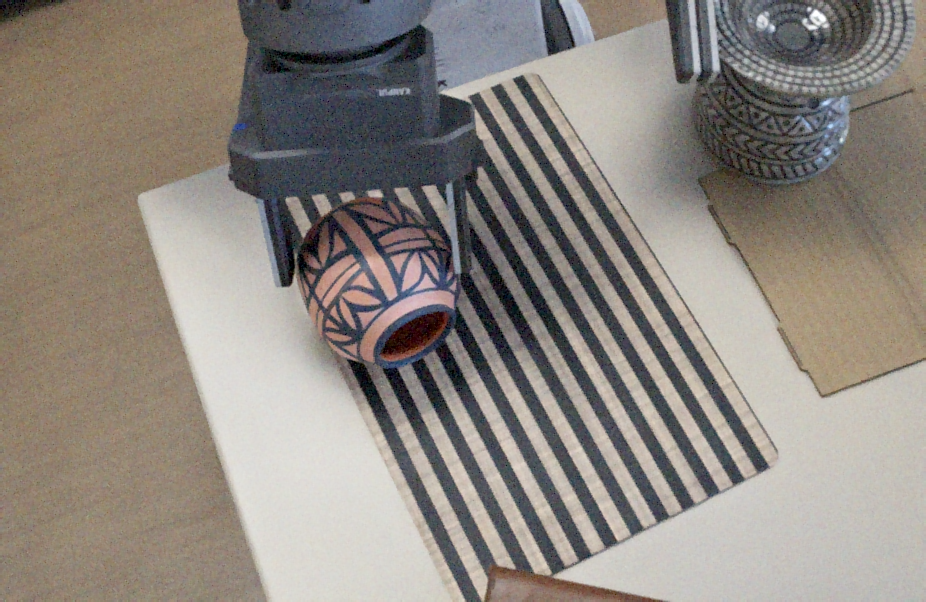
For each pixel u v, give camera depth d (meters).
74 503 1.492
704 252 0.717
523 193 0.735
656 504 0.645
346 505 0.651
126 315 1.612
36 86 1.793
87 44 1.828
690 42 0.608
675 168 0.744
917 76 0.770
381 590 0.629
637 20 1.822
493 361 0.685
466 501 0.648
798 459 0.657
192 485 1.501
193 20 1.843
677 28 0.611
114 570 1.452
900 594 0.620
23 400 1.558
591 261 0.713
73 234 1.672
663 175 0.742
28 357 1.586
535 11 0.947
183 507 1.488
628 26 1.817
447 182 0.596
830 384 0.673
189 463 1.514
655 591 0.625
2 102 1.782
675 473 0.652
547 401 0.673
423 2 0.559
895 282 0.702
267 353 0.693
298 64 0.560
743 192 0.732
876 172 0.737
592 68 0.780
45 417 1.546
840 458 0.656
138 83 1.790
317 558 0.638
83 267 1.647
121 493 1.497
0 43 1.835
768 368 0.682
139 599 1.435
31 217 1.686
